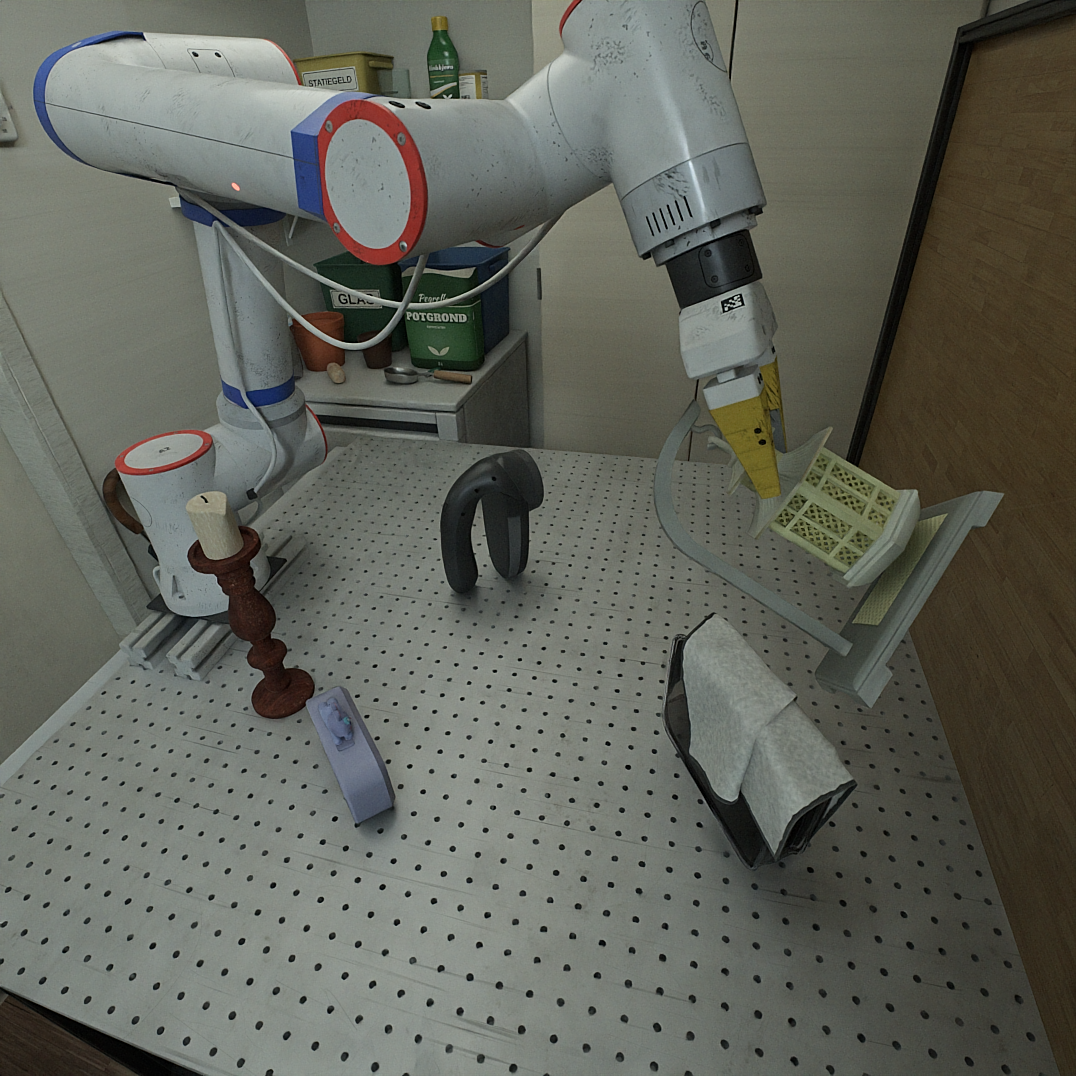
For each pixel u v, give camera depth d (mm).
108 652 1297
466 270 1445
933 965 462
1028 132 581
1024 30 598
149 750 669
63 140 461
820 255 1183
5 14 855
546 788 617
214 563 578
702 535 973
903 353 896
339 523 1047
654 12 291
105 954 493
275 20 1385
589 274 1338
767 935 490
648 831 573
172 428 1296
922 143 1032
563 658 767
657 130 310
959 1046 417
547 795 616
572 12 308
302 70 1398
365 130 287
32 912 522
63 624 1186
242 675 762
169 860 562
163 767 650
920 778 601
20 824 594
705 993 458
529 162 347
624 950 488
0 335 924
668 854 554
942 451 731
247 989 471
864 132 1048
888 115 1024
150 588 1295
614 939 495
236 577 611
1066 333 500
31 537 1101
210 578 775
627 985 476
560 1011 453
